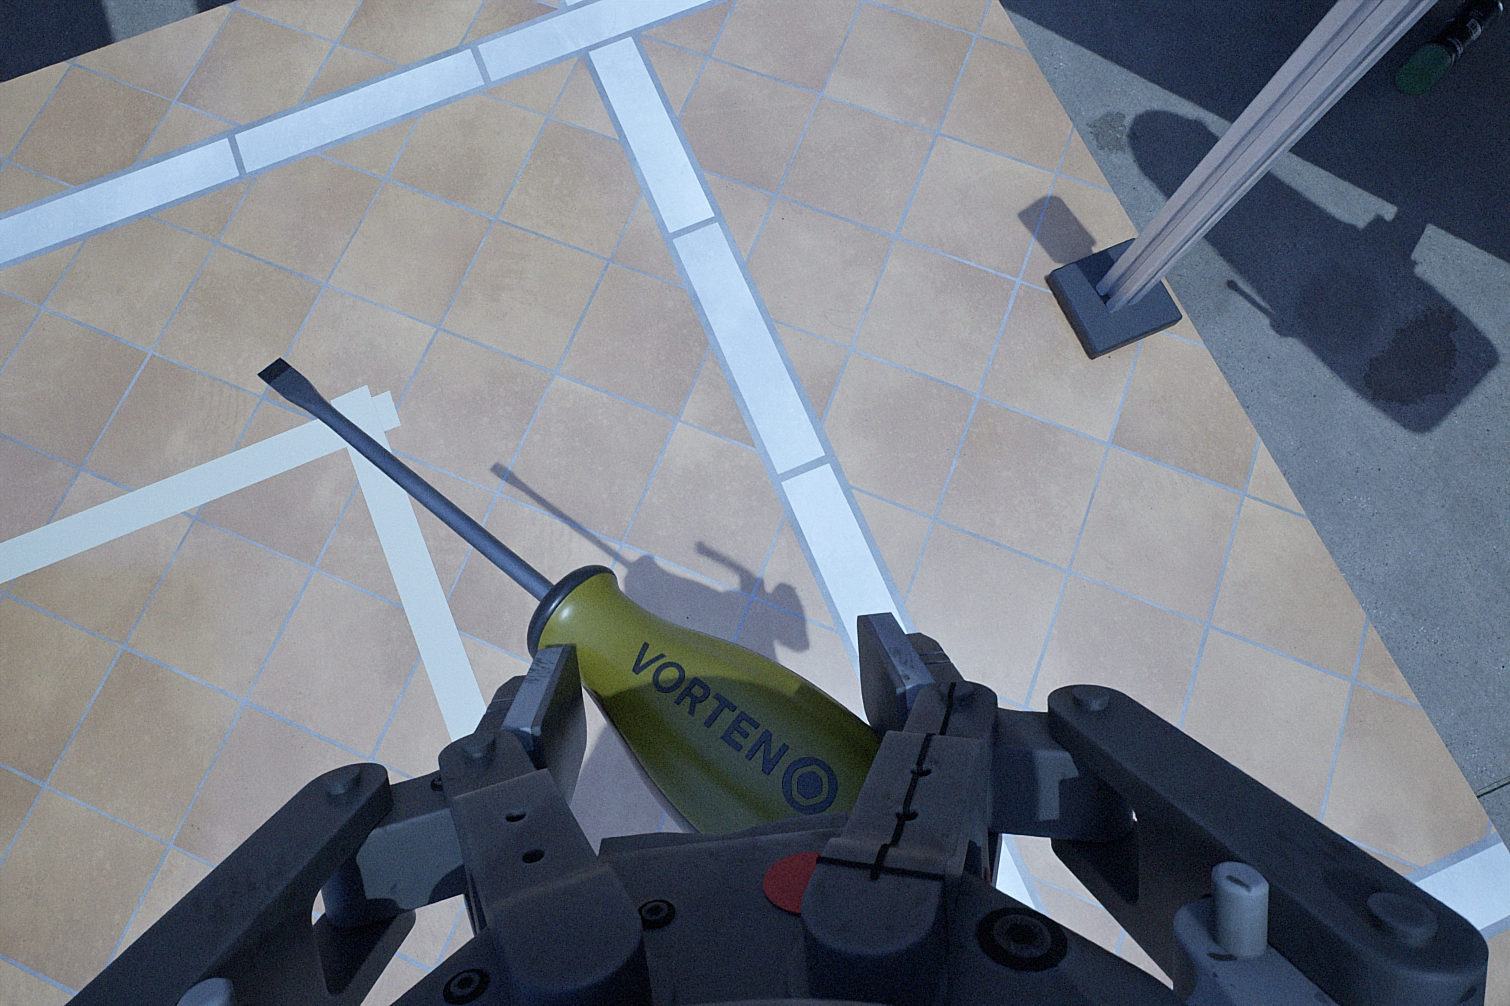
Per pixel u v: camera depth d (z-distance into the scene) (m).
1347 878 0.084
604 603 0.177
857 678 0.479
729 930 0.087
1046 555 0.493
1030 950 0.079
